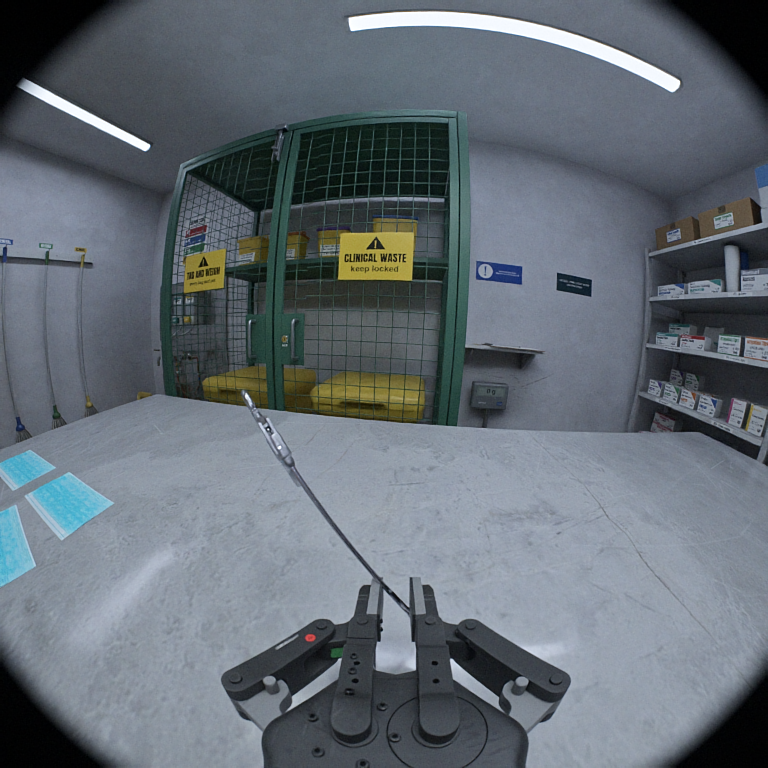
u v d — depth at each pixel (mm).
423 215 1428
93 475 248
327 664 79
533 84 650
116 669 54
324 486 351
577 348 1467
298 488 339
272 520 269
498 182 1312
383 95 913
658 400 1153
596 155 1013
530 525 271
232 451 419
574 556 209
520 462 433
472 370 1591
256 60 549
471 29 421
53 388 918
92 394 1275
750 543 106
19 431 604
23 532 94
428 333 1579
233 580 177
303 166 1023
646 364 1399
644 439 502
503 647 70
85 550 131
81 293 1027
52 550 104
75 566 108
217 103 764
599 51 304
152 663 74
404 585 198
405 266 778
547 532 254
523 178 1278
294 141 715
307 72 698
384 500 328
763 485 180
